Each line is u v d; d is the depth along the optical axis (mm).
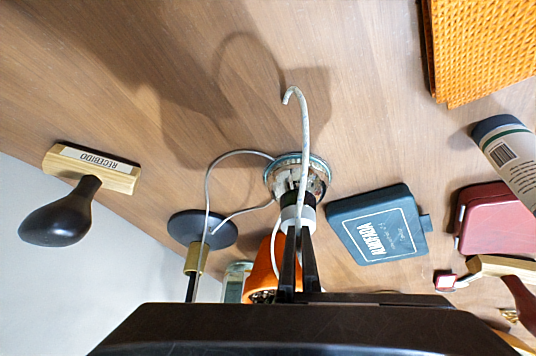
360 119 197
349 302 90
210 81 178
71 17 156
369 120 197
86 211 196
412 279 394
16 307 221
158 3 147
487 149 187
